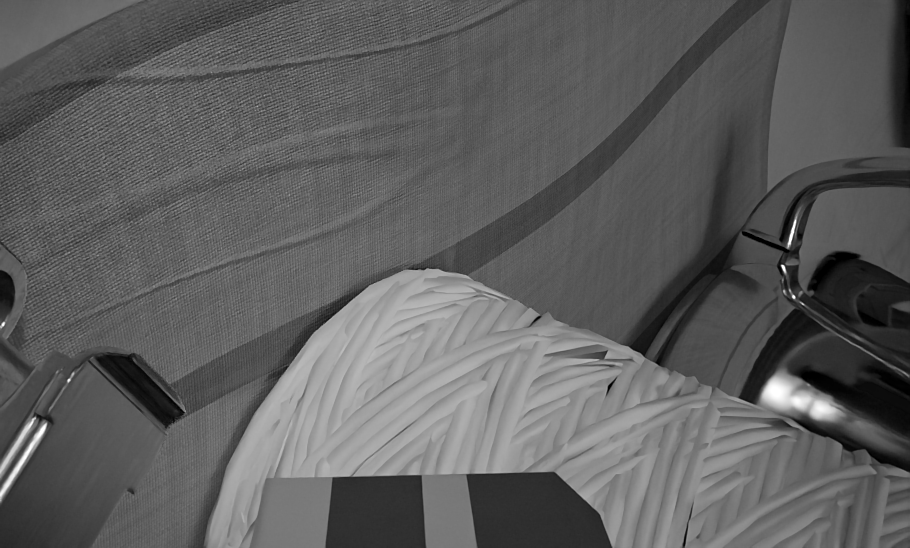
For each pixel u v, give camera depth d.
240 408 0.273
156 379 0.202
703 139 0.360
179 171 0.243
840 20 0.396
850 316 0.358
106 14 0.225
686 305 0.372
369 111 0.272
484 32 0.288
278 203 0.263
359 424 0.269
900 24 0.424
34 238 0.225
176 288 0.252
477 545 0.093
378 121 0.274
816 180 0.357
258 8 0.244
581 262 0.339
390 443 0.268
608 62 0.322
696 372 0.356
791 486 0.258
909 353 0.354
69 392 0.194
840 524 0.253
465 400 0.269
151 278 0.246
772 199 0.363
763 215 0.365
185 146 0.242
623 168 0.338
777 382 0.352
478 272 0.312
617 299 0.356
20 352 0.230
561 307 0.339
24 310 0.228
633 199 0.346
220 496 0.273
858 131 0.425
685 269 0.373
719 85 0.358
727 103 0.363
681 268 0.371
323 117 0.264
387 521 0.098
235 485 0.272
